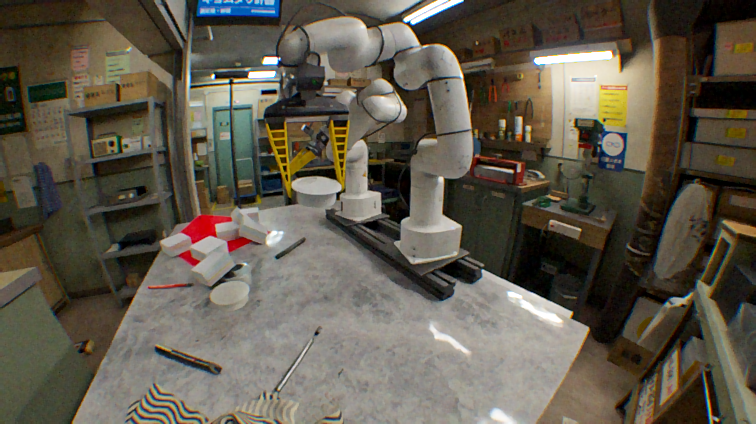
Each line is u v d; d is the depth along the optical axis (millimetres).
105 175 1198
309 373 309
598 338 995
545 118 1568
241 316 420
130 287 1309
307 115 385
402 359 342
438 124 422
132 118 1236
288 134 2485
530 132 1716
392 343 378
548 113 1535
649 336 551
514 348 333
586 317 1223
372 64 462
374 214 910
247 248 728
